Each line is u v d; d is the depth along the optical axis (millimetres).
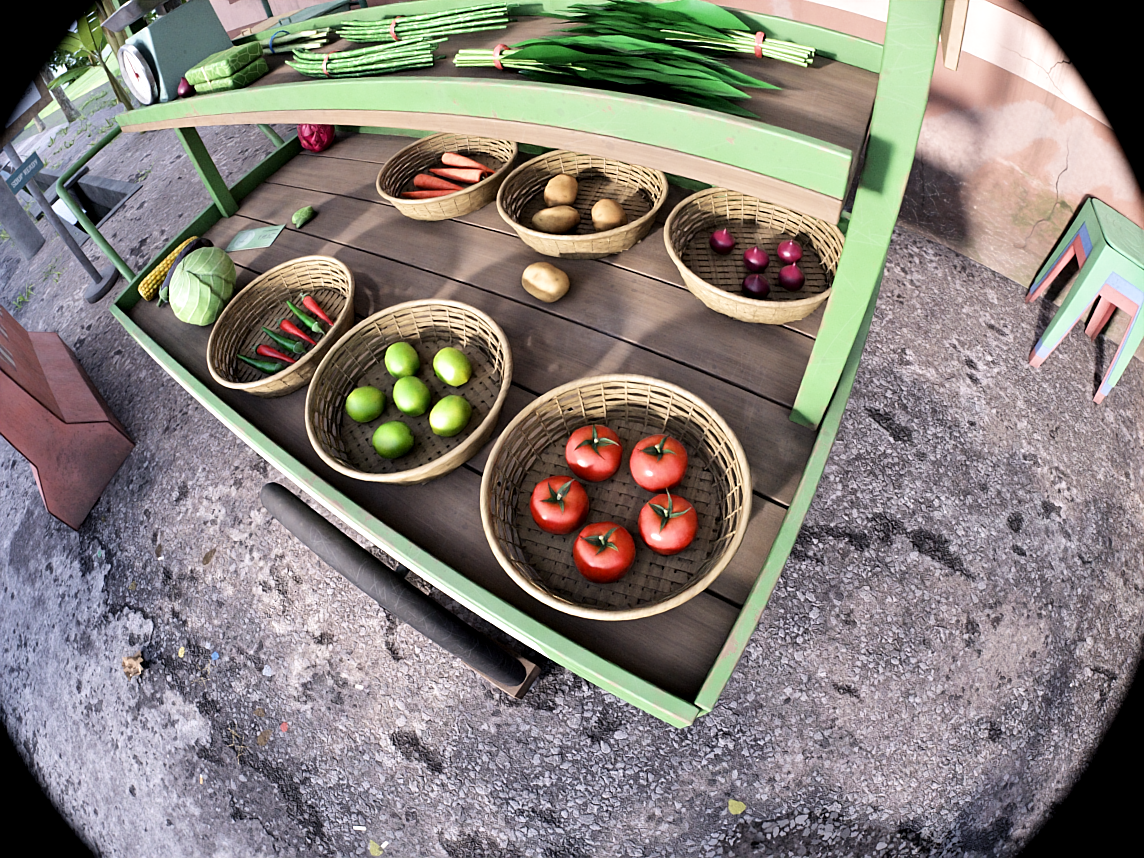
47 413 1216
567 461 588
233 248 988
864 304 425
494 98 331
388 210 949
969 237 1483
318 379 665
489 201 903
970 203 1387
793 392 630
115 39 3026
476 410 673
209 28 646
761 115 316
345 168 1084
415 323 725
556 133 332
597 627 520
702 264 756
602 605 528
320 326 777
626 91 347
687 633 504
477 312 679
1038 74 876
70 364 1677
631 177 867
